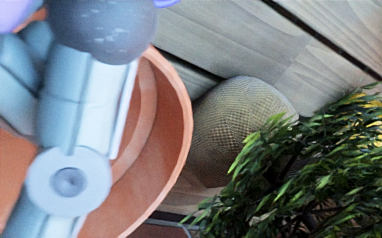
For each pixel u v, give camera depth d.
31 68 0.110
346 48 0.567
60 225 0.116
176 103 0.285
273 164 0.430
